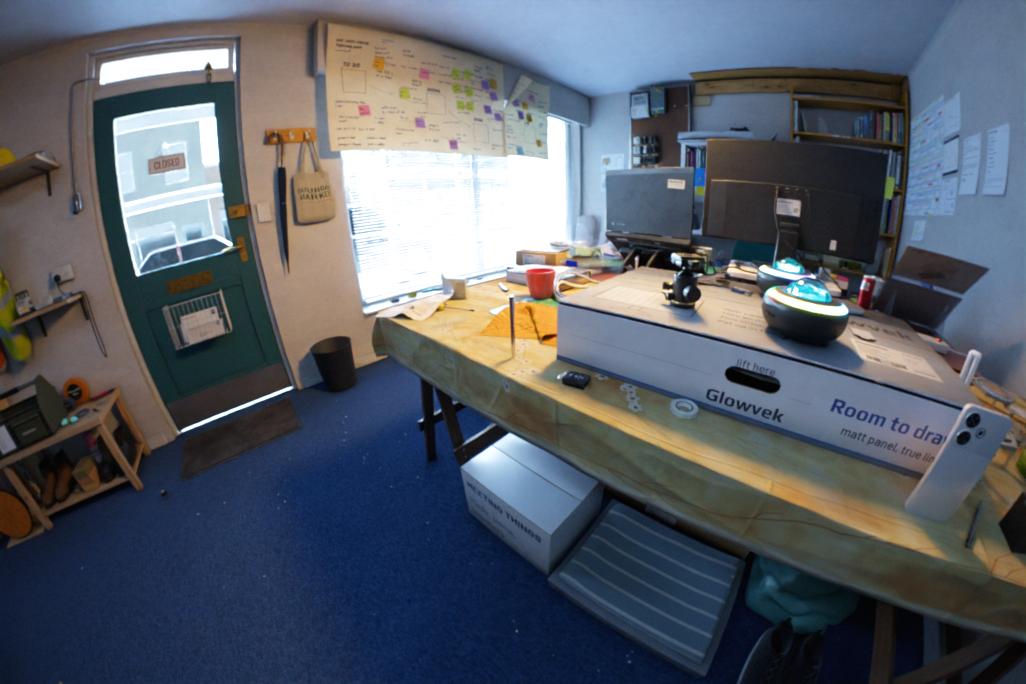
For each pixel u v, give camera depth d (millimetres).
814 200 796
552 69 2416
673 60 2014
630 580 791
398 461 1371
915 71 870
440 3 1334
